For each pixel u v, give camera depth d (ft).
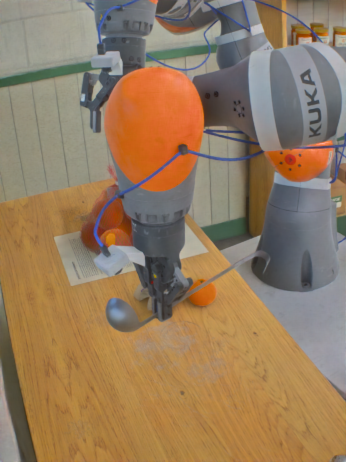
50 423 2.965
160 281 2.686
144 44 2.986
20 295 4.049
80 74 7.455
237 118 2.482
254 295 3.901
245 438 2.811
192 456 2.731
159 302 2.765
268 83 2.234
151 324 3.695
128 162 2.308
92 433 2.897
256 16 4.011
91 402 3.102
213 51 7.934
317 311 4.365
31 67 7.202
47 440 2.856
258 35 4.016
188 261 4.327
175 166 2.314
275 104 2.238
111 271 2.478
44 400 3.123
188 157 2.327
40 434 2.894
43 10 6.904
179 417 2.975
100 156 8.109
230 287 4.002
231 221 9.427
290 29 8.233
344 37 7.616
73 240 4.696
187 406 3.043
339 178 9.495
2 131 7.418
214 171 8.897
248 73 2.318
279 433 2.820
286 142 2.349
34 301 3.978
